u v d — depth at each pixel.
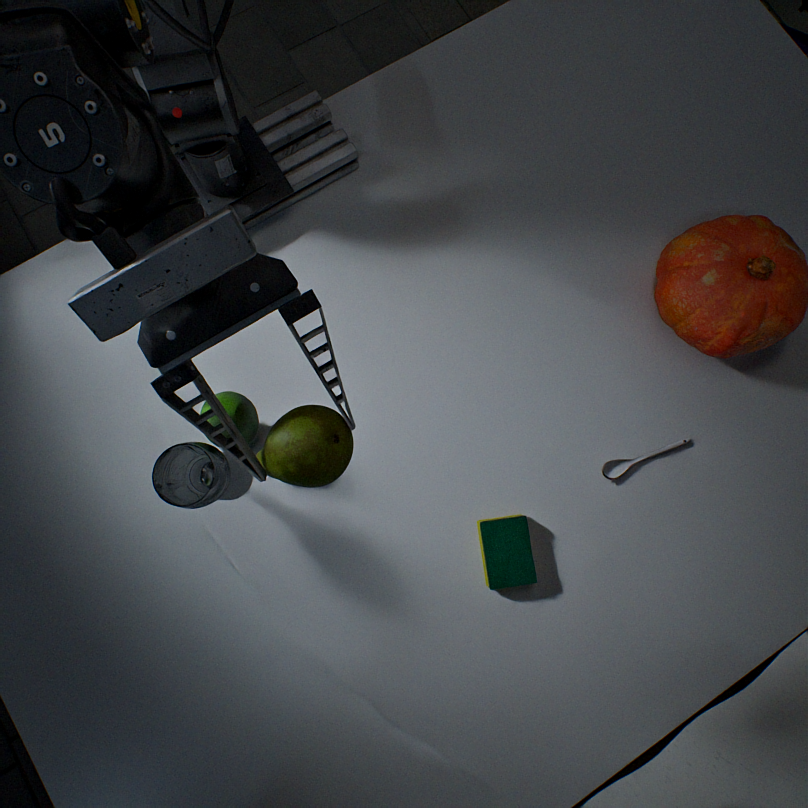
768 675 0.610
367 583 0.622
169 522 0.626
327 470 0.339
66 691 0.592
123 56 0.275
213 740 0.589
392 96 0.728
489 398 0.663
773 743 0.524
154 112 0.272
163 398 0.323
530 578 0.606
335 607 0.616
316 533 0.630
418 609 0.619
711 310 0.598
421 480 0.644
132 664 0.599
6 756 1.333
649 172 0.721
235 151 0.585
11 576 0.610
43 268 0.672
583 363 0.674
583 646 0.618
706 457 0.659
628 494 0.649
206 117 0.513
